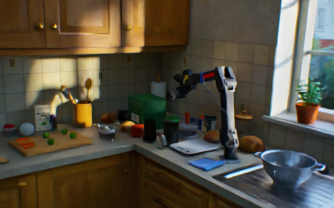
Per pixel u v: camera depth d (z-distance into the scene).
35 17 2.052
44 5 2.068
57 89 2.525
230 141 1.974
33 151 1.990
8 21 1.981
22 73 2.376
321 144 1.985
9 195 1.891
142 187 2.280
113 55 2.717
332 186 1.746
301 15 2.183
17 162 1.903
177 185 1.967
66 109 2.586
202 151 2.081
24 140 2.156
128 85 2.837
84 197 2.134
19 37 2.024
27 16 2.036
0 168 1.828
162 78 2.982
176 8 2.580
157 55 2.940
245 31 2.296
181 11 2.605
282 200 1.588
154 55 2.923
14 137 2.274
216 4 2.456
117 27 2.343
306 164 1.772
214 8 2.474
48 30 2.104
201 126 2.499
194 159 1.999
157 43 2.538
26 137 2.168
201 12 2.571
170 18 2.564
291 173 1.628
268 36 2.172
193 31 2.654
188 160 1.982
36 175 1.954
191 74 2.218
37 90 2.449
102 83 2.707
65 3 2.133
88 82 2.551
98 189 2.177
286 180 1.654
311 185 1.742
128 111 2.598
